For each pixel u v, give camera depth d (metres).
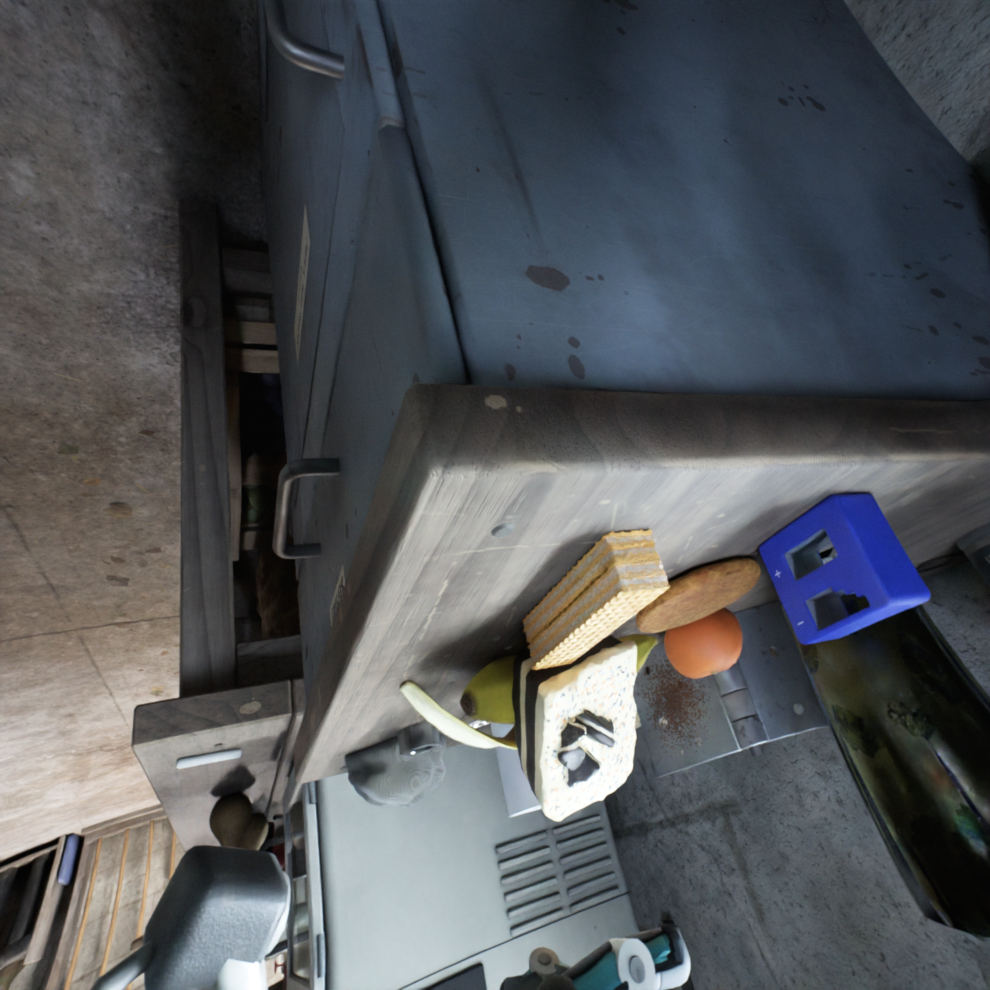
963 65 0.522
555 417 0.209
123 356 1.261
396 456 0.207
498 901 0.722
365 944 0.658
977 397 0.342
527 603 0.307
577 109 0.339
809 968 0.660
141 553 1.884
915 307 0.372
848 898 0.613
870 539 0.279
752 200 0.366
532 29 0.363
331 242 0.389
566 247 0.274
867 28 0.582
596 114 0.344
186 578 0.744
